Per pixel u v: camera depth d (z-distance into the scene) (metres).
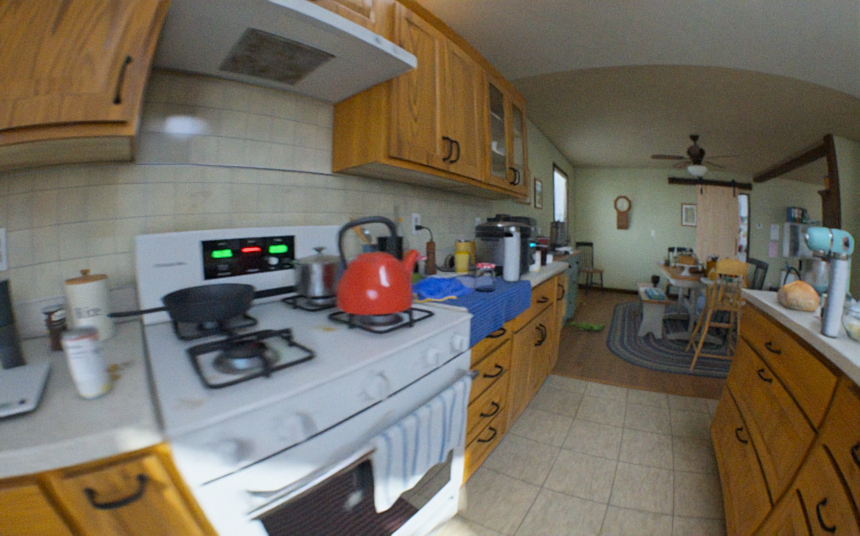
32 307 0.318
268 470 0.369
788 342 0.489
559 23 1.312
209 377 0.410
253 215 0.931
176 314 0.535
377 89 0.979
